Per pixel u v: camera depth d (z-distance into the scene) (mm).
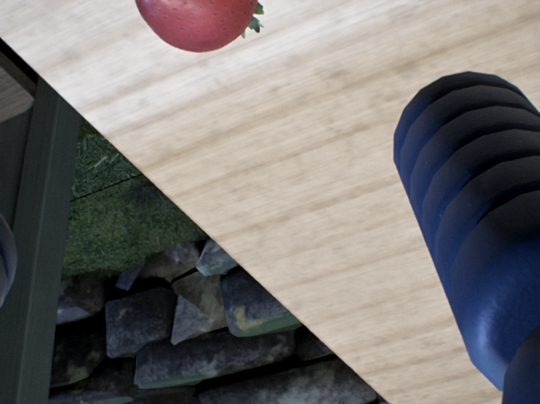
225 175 254
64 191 1073
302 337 1471
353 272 296
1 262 97
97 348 1632
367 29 212
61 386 1638
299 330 1500
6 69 1115
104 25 208
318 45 216
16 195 1088
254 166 251
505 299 65
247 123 237
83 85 224
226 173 253
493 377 68
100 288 1719
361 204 267
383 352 342
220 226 273
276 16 208
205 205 265
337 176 256
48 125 1104
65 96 227
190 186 258
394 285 304
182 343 1547
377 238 281
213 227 274
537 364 54
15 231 1028
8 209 1081
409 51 219
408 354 344
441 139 84
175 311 1599
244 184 258
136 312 1605
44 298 978
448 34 214
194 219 271
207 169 252
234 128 239
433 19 210
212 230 275
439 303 314
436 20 211
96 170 1476
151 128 237
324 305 312
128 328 1595
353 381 1374
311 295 307
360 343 335
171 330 1580
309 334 1463
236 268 1570
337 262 291
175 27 177
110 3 203
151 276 1661
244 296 1517
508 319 65
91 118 234
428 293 309
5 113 1172
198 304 1592
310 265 292
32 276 974
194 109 232
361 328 326
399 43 216
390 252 288
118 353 1589
